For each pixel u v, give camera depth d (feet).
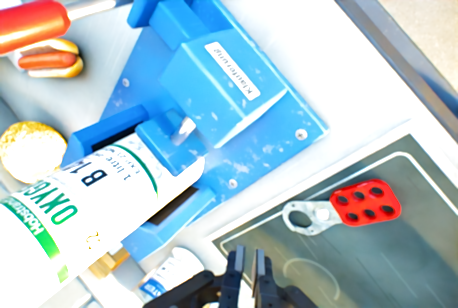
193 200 1.115
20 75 1.713
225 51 0.751
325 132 0.845
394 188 0.838
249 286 1.400
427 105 0.717
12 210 0.688
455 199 0.766
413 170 0.790
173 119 0.999
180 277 1.416
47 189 0.754
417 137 0.751
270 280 0.705
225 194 1.171
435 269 0.875
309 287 1.188
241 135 1.005
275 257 1.219
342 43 0.753
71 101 1.541
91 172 0.826
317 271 1.128
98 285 1.771
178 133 0.914
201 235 1.433
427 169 0.771
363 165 0.857
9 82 1.824
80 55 1.339
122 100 1.263
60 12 0.641
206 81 0.680
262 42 0.863
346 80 0.785
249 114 0.680
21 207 0.699
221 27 0.875
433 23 2.951
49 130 1.641
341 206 0.926
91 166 0.844
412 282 0.934
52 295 1.710
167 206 1.091
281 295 0.692
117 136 1.095
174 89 0.742
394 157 0.802
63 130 1.718
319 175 0.946
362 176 0.873
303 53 0.815
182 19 0.774
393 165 0.812
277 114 0.899
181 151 0.951
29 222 0.680
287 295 0.675
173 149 0.937
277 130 0.923
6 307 0.623
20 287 0.640
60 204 0.734
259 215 1.166
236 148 1.041
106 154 0.898
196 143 1.004
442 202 0.786
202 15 0.892
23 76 1.699
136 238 1.050
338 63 0.778
